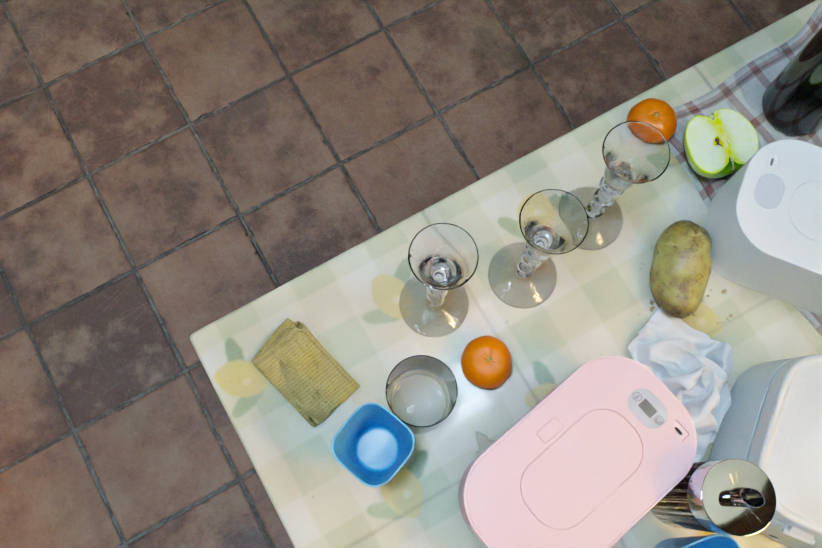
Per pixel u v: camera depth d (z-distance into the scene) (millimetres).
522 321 804
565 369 791
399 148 1689
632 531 751
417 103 1717
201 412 1544
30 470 1514
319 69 1737
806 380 686
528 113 1712
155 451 1524
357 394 784
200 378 1560
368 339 798
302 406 772
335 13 1774
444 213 834
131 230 1640
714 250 793
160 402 1548
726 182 843
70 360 1569
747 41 888
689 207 836
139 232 1639
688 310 766
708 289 813
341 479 763
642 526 753
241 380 787
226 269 1618
